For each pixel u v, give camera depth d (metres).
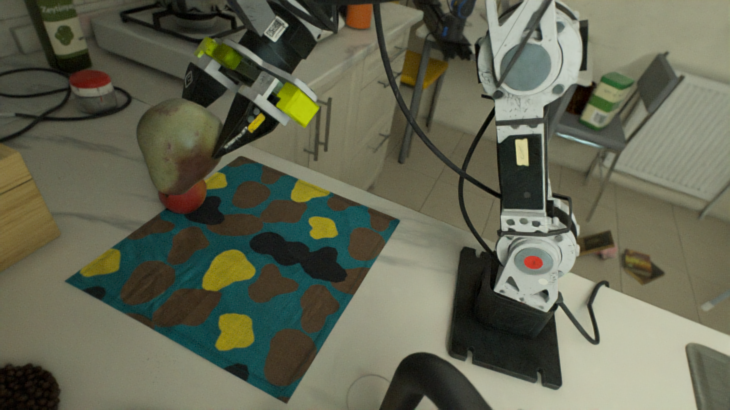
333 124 1.266
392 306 0.505
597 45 2.177
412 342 0.471
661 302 1.833
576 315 0.538
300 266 0.530
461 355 0.457
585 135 1.934
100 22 0.847
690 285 1.946
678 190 2.422
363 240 0.583
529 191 0.379
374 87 1.487
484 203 2.197
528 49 0.302
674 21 1.992
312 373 0.426
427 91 2.714
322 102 1.088
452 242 0.609
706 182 2.249
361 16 1.256
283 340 0.448
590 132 1.934
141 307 0.453
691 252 2.141
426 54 1.946
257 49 0.358
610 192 2.468
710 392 0.477
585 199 2.370
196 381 0.403
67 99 0.737
